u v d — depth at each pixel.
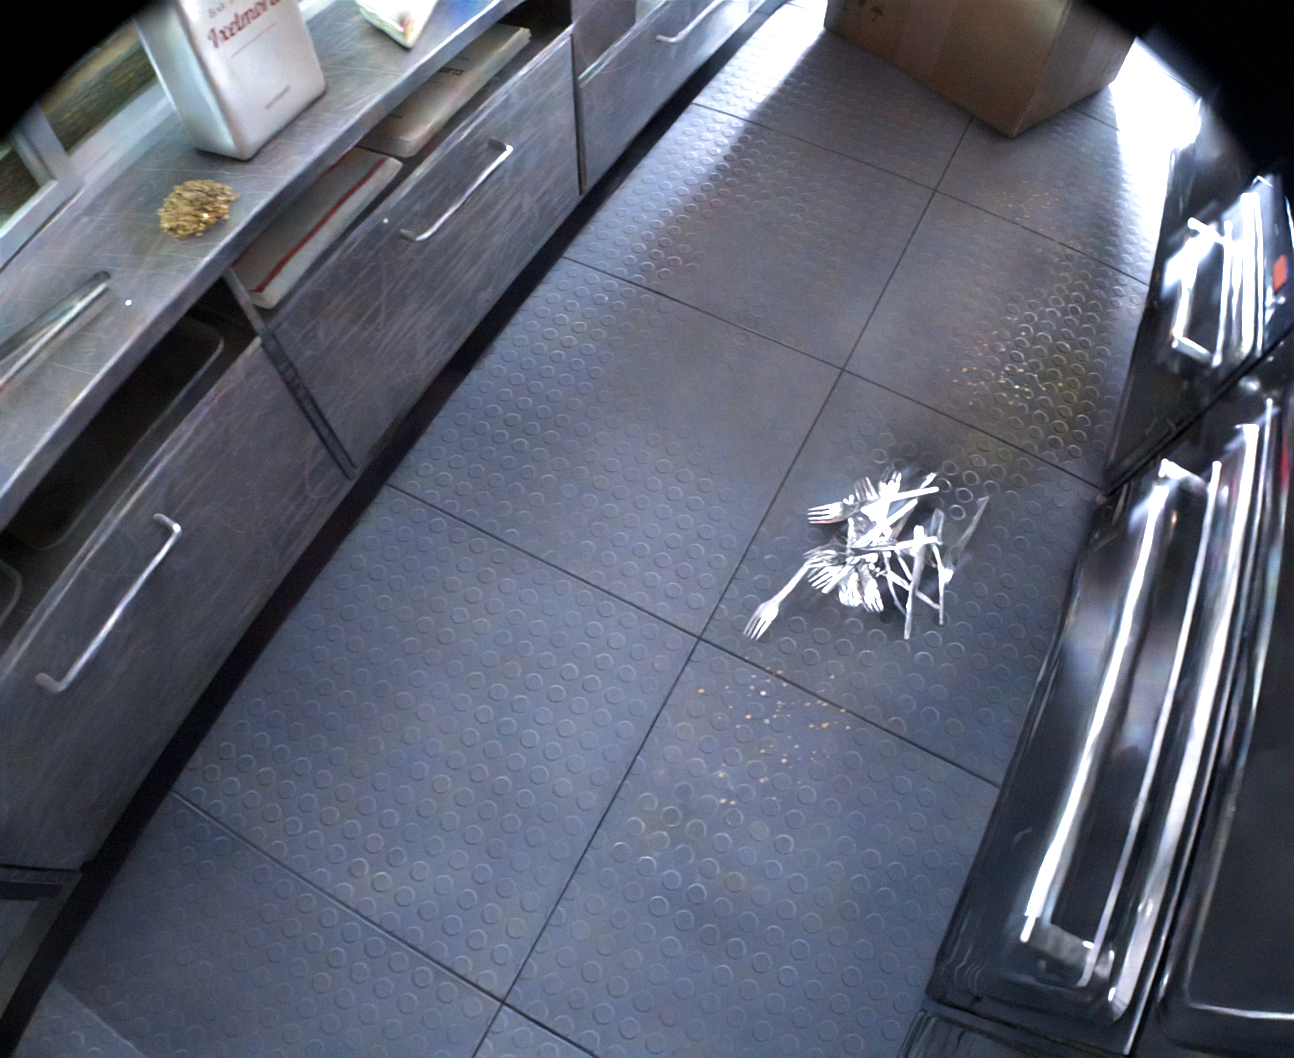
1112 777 0.516
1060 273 1.122
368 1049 0.755
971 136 1.240
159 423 0.603
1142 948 0.398
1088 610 0.699
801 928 0.796
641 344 1.061
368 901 0.807
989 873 0.640
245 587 0.791
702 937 0.794
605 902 0.806
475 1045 0.758
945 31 1.168
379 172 0.693
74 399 0.496
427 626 0.916
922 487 0.946
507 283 1.091
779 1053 0.754
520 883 0.813
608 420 1.017
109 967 0.778
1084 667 0.651
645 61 1.001
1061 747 0.623
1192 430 0.648
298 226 0.668
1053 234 1.154
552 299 1.092
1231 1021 0.293
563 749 0.863
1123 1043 0.373
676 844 0.827
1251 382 0.561
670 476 0.986
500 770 0.855
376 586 0.934
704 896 0.808
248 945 0.790
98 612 0.610
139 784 0.845
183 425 0.605
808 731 0.870
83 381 0.501
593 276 1.107
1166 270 0.896
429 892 0.810
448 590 0.932
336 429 0.808
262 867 0.818
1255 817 0.351
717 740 0.866
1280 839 0.325
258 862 0.820
